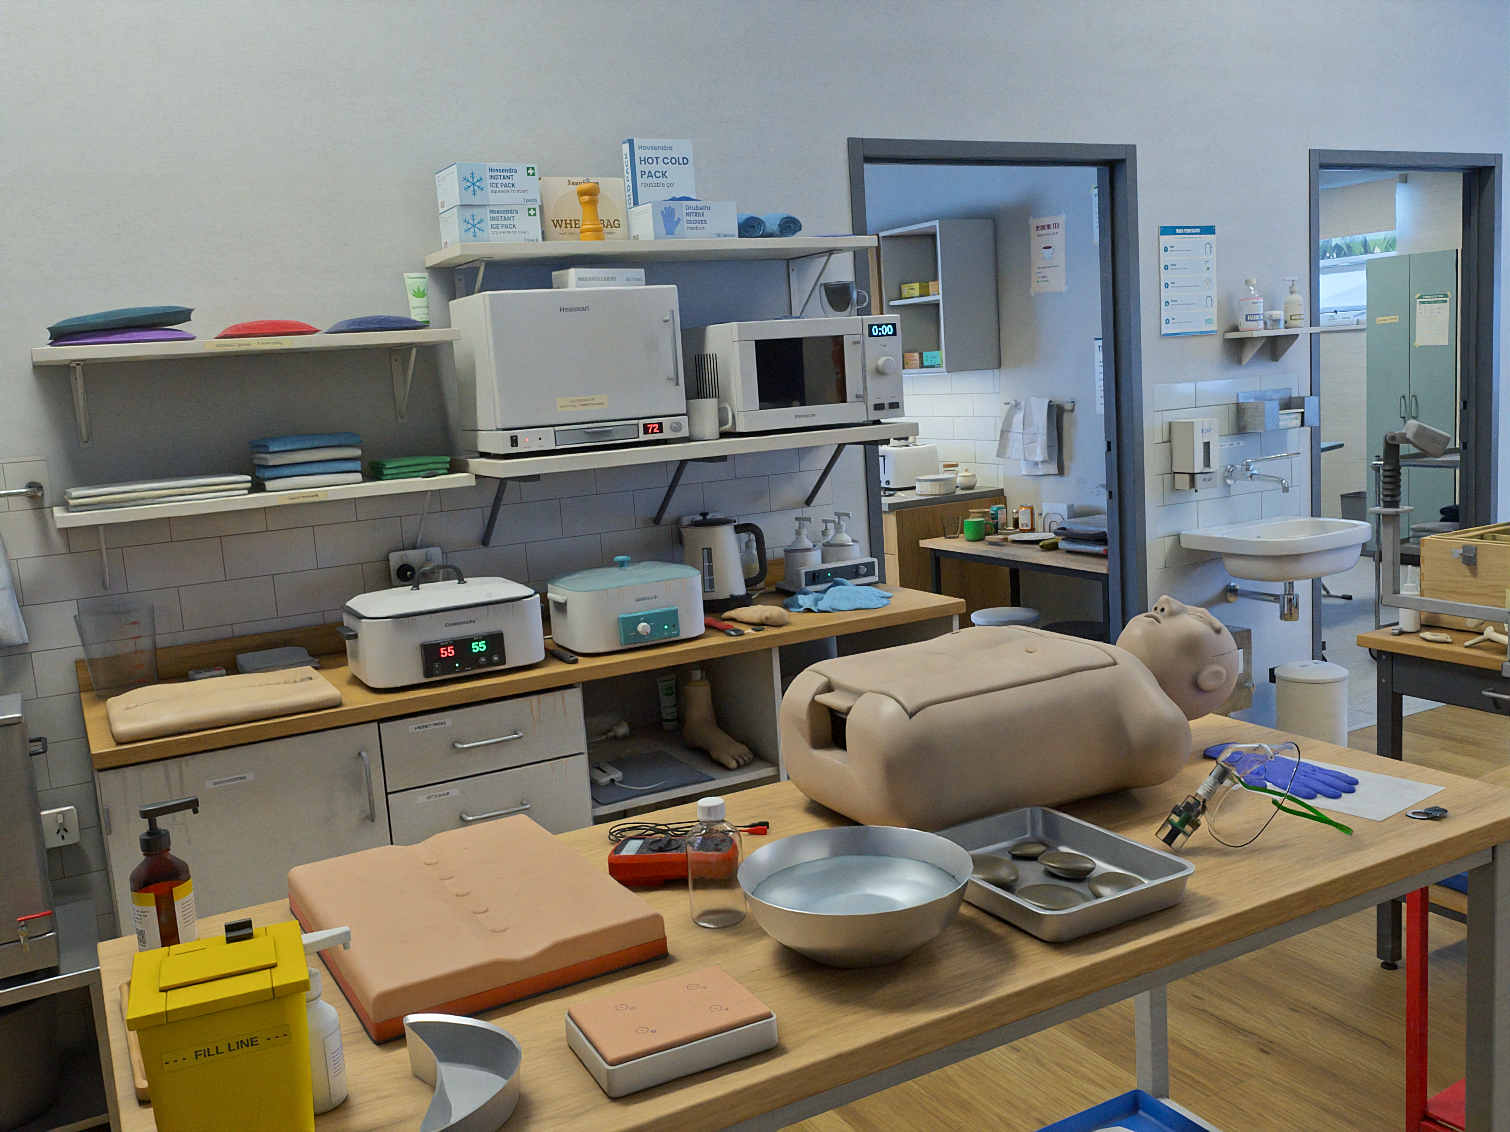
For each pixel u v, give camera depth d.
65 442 2.818
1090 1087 2.718
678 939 1.416
